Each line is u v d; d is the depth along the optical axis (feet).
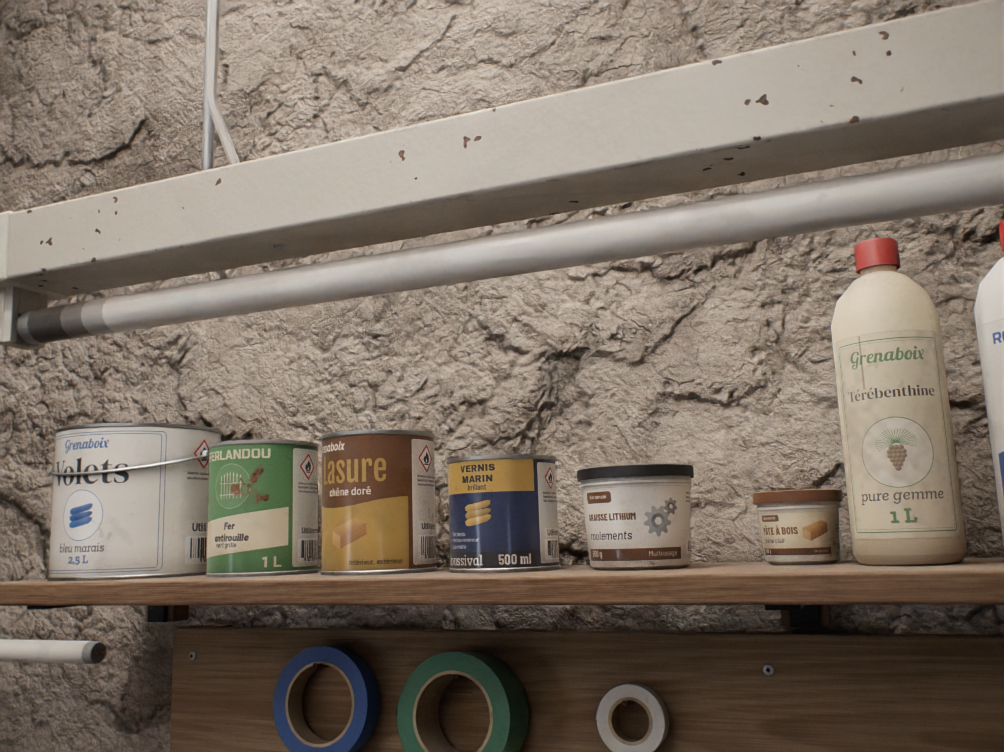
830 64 1.531
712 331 3.016
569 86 3.315
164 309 2.079
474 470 2.615
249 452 2.916
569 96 1.707
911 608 2.679
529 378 3.195
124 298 2.136
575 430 3.152
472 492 2.610
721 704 2.670
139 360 3.945
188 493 3.120
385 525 2.716
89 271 2.169
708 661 2.702
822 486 2.774
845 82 1.517
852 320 2.336
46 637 3.899
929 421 2.232
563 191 1.756
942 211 1.515
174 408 3.851
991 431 2.221
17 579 4.019
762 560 2.793
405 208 1.820
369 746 3.074
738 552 2.823
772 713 2.614
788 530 2.434
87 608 3.850
